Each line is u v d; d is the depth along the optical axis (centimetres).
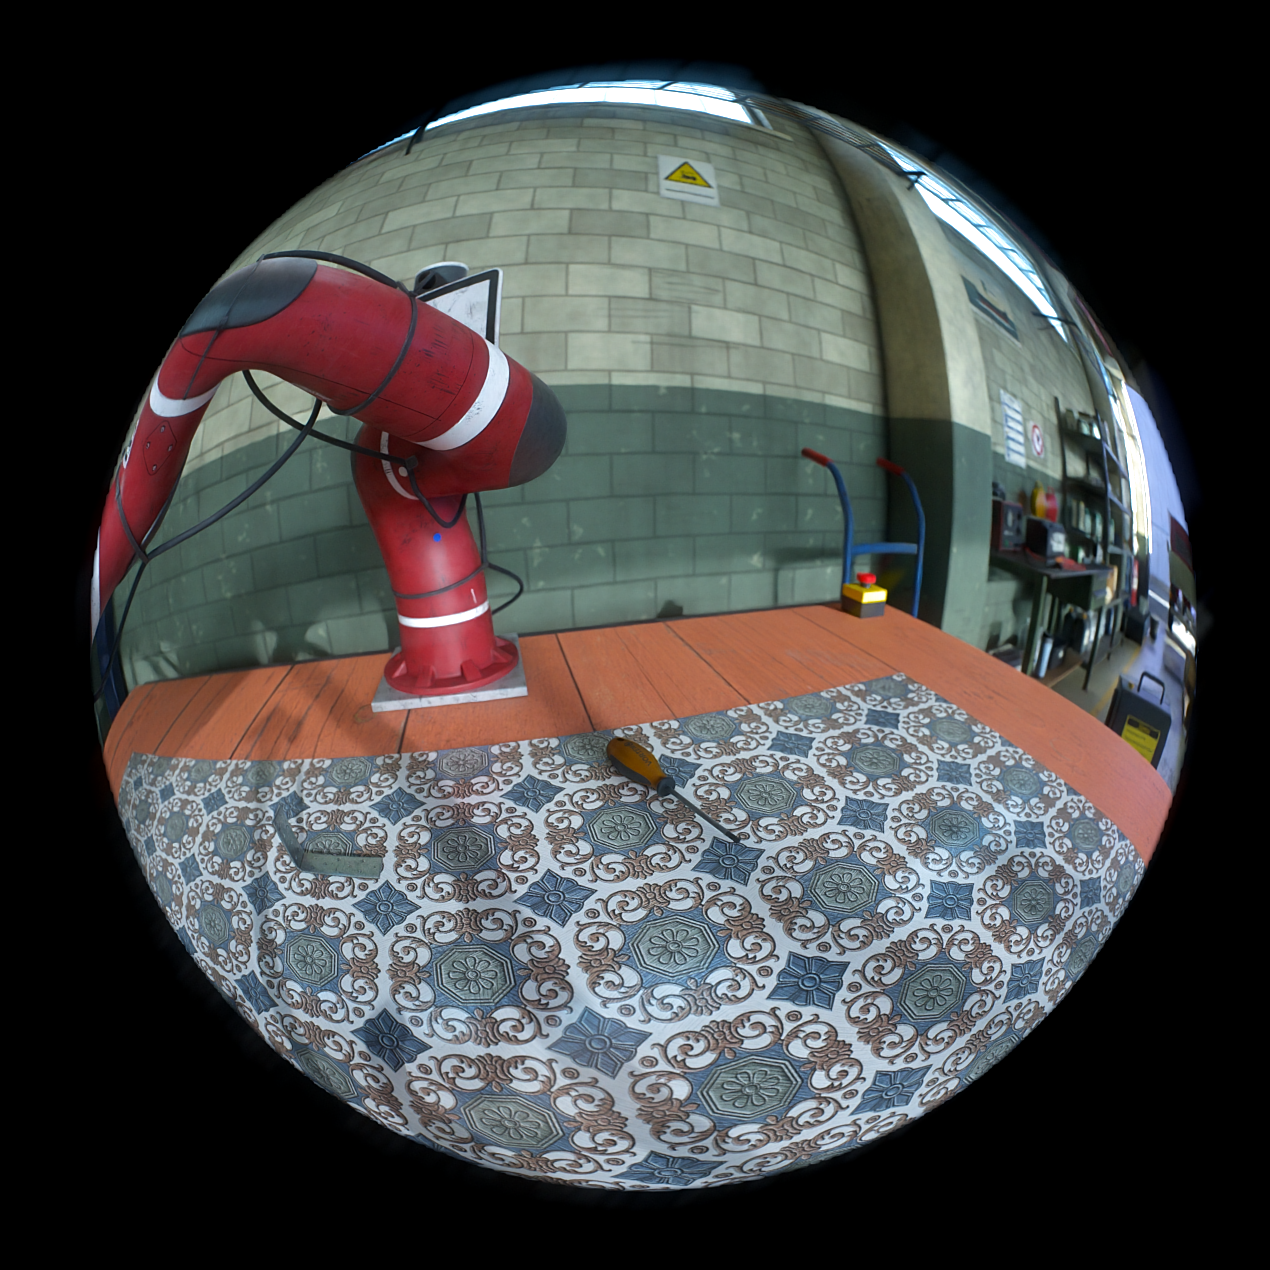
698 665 73.4
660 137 91.7
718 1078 17.3
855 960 24.9
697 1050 19.7
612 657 76.8
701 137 94.3
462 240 96.4
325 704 60.4
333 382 21.7
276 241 55.7
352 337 19.8
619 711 60.8
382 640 130.3
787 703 61.2
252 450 96.4
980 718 53.4
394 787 44.2
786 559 164.4
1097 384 212.3
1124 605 300.1
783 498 156.8
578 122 78.3
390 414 28.4
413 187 76.7
